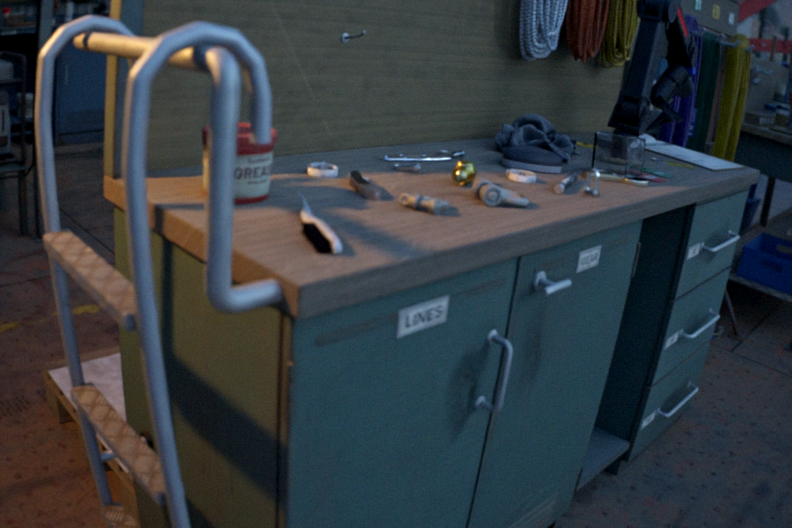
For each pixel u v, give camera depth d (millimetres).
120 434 859
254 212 903
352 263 767
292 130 1229
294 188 1033
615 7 1757
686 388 1936
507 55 1595
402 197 994
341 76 1269
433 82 1447
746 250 2803
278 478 816
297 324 737
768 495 1676
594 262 1188
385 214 954
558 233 1026
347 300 748
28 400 1765
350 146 1338
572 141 1537
